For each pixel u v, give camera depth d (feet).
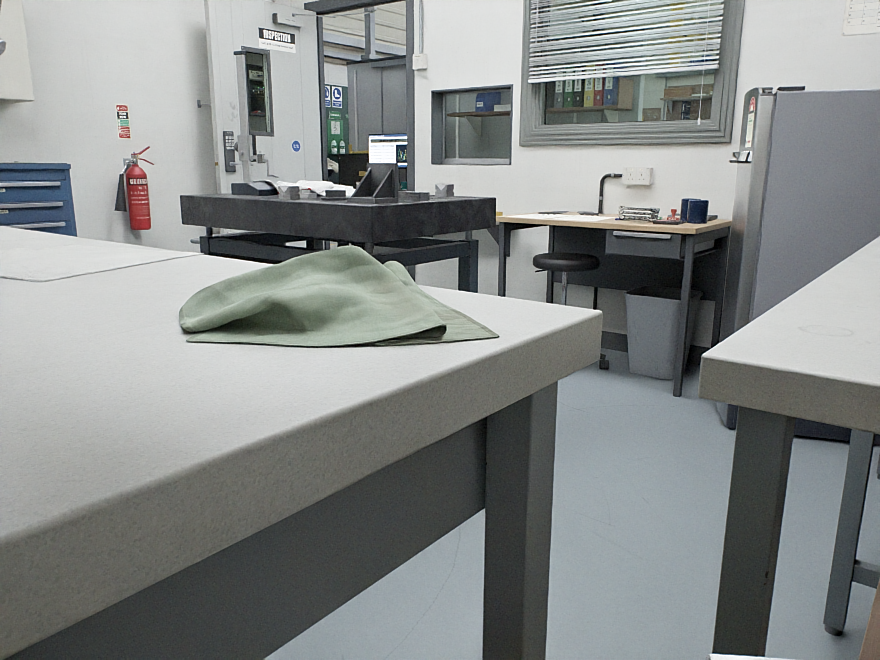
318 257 1.667
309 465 0.984
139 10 13.224
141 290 1.964
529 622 1.791
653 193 11.577
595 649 4.807
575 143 12.200
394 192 6.324
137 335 1.454
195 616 1.137
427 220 6.561
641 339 10.878
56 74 12.226
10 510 0.723
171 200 14.311
